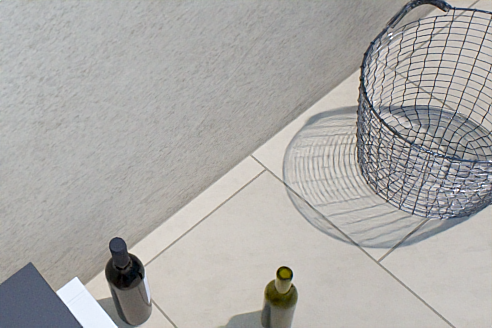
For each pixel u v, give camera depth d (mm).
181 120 1392
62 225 1377
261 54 1414
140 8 1091
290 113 1684
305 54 1531
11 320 846
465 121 1626
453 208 1459
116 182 1396
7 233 1277
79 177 1301
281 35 1413
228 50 1328
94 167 1310
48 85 1078
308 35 1482
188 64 1276
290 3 1353
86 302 841
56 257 1447
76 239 1448
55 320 834
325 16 1473
